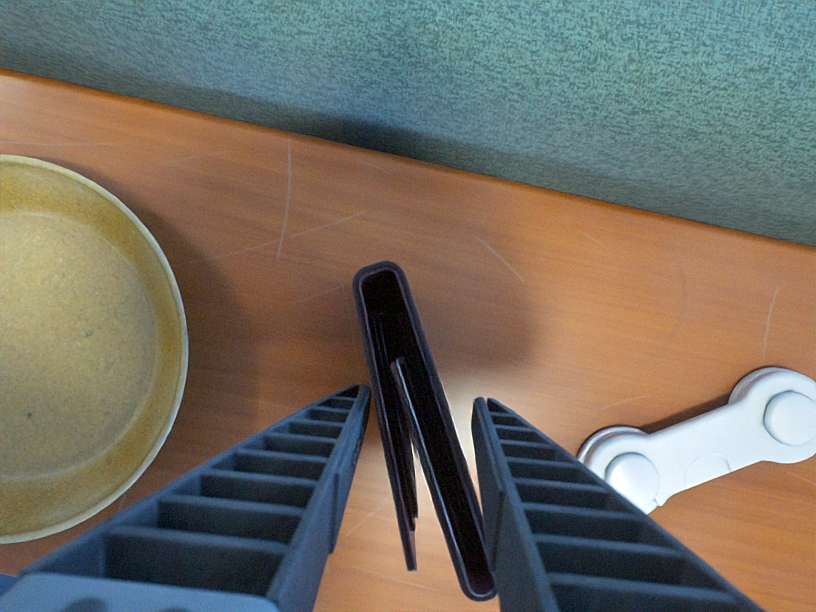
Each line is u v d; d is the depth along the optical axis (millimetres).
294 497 106
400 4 206
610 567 94
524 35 207
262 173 260
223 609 70
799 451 248
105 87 308
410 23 210
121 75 279
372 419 260
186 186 260
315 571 100
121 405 256
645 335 260
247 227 260
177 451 260
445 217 260
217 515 95
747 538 260
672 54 204
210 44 231
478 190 260
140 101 261
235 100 278
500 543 112
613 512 106
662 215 262
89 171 260
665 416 260
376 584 260
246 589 85
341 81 235
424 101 236
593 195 308
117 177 260
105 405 256
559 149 254
